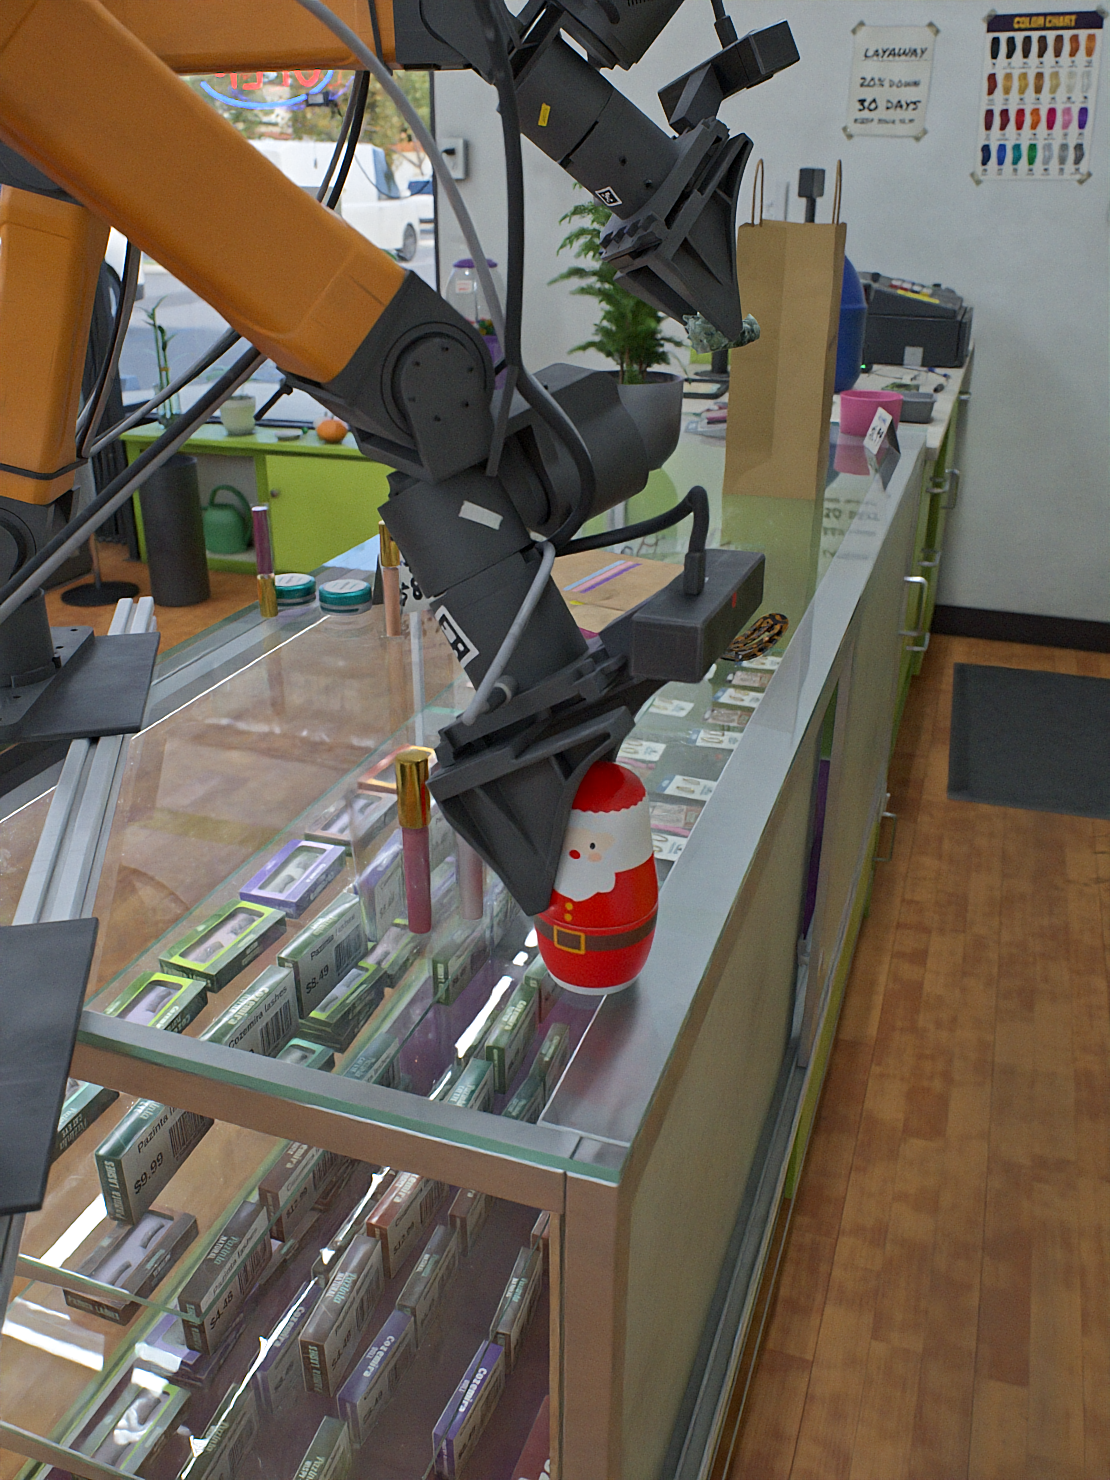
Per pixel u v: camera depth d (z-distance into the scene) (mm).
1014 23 3217
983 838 2715
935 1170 1798
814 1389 1466
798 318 1500
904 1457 1381
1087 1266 1629
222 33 709
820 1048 1703
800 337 1507
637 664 498
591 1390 568
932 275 3537
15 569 834
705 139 750
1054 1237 1677
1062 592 3760
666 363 1748
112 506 520
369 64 458
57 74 404
